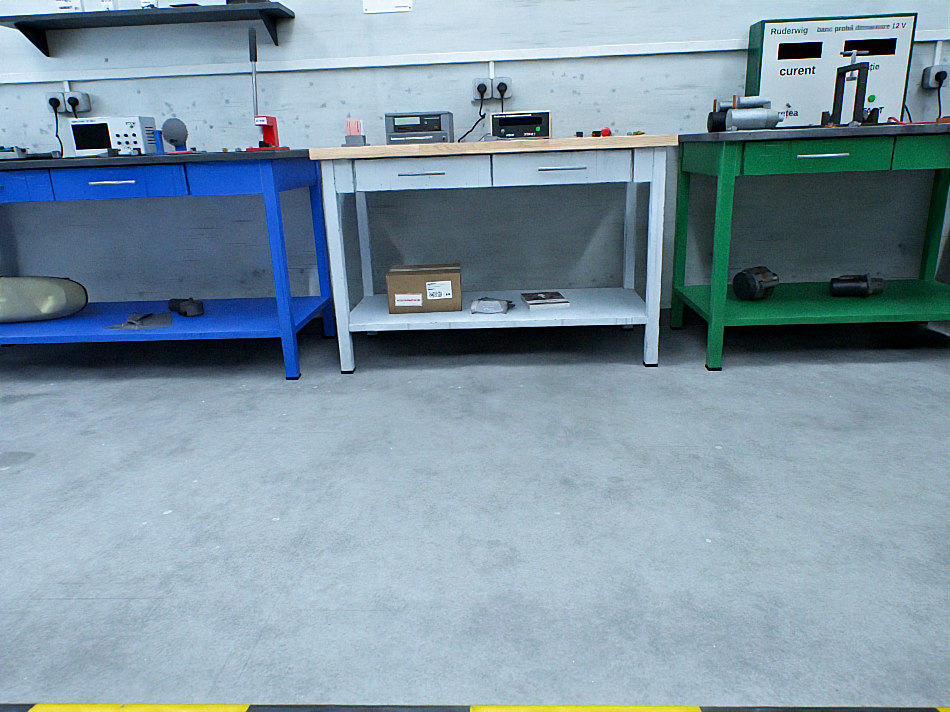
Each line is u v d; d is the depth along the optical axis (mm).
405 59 2911
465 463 1900
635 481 1763
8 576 1462
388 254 3183
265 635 1251
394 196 3104
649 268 2532
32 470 1963
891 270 3103
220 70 2956
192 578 1429
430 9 2869
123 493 1806
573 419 2173
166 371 2829
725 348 2841
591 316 2631
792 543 1469
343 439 2091
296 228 3166
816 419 2100
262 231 3177
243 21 2915
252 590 1382
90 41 2965
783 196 3029
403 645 1212
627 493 1704
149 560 1500
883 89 2737
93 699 1118
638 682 1109
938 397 2234
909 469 1769
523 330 3239
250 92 2999
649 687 1098
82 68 3000
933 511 1570
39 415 2391
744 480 1746
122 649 1230
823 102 2761
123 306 3147
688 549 1462
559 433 2073
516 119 2705
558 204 3082
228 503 1733
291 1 2884
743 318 2517
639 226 3095
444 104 2978
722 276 2468
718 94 2917
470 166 2452
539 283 3192
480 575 1401
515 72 2927
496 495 1720
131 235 3210
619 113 2957
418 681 1129
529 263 3167
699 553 1446
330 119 3017
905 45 2687
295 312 2892
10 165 2433
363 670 1158
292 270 3226
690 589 1332
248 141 3060
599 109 2956
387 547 1513
